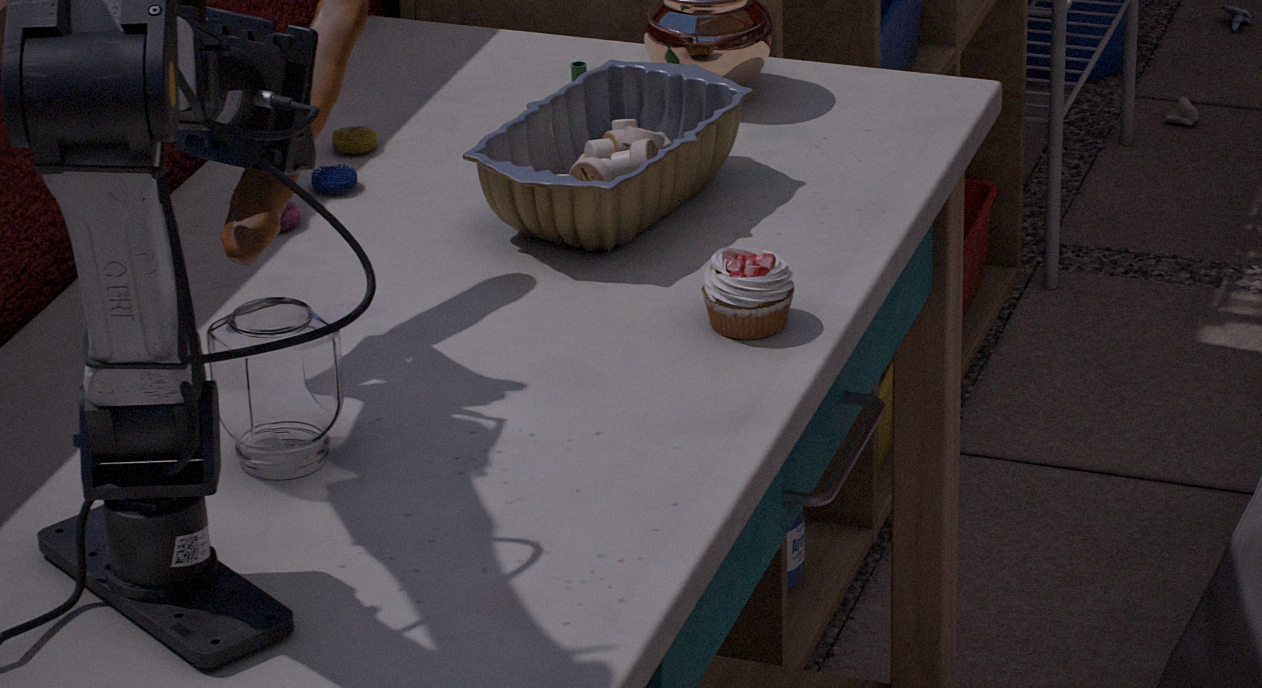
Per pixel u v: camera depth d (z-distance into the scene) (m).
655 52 2.740
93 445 2.031
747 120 2.732
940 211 2.784
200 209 2.606
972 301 3.979
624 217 2.482
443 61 2.863
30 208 2.467
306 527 2.162
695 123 2.637
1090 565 3.566
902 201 2.584
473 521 2.163
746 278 2.368
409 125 2.742
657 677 2.202
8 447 2.269
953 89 2.778
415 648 2.028
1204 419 3.847
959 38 3.600
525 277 2.482
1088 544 3.605
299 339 2.030
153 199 1.924
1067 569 3.560
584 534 2.144
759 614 3.204
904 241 2.530
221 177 2.659
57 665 2.022
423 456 2.242
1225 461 3.758
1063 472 3.746
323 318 2.431
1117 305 4.113
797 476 2.464
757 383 2.322
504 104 2.776
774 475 2.256
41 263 2.494
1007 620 3.472
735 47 2.718
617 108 2.665
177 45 1.898
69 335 2.417
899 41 3.447
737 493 2.187
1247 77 4.744
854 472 3.486
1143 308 4.103
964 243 3.843
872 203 2.582
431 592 2.086
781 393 2.308
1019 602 3.503
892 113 2.737
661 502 2.178
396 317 2.429
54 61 1.837
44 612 2.077
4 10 2.369
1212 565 3.559
